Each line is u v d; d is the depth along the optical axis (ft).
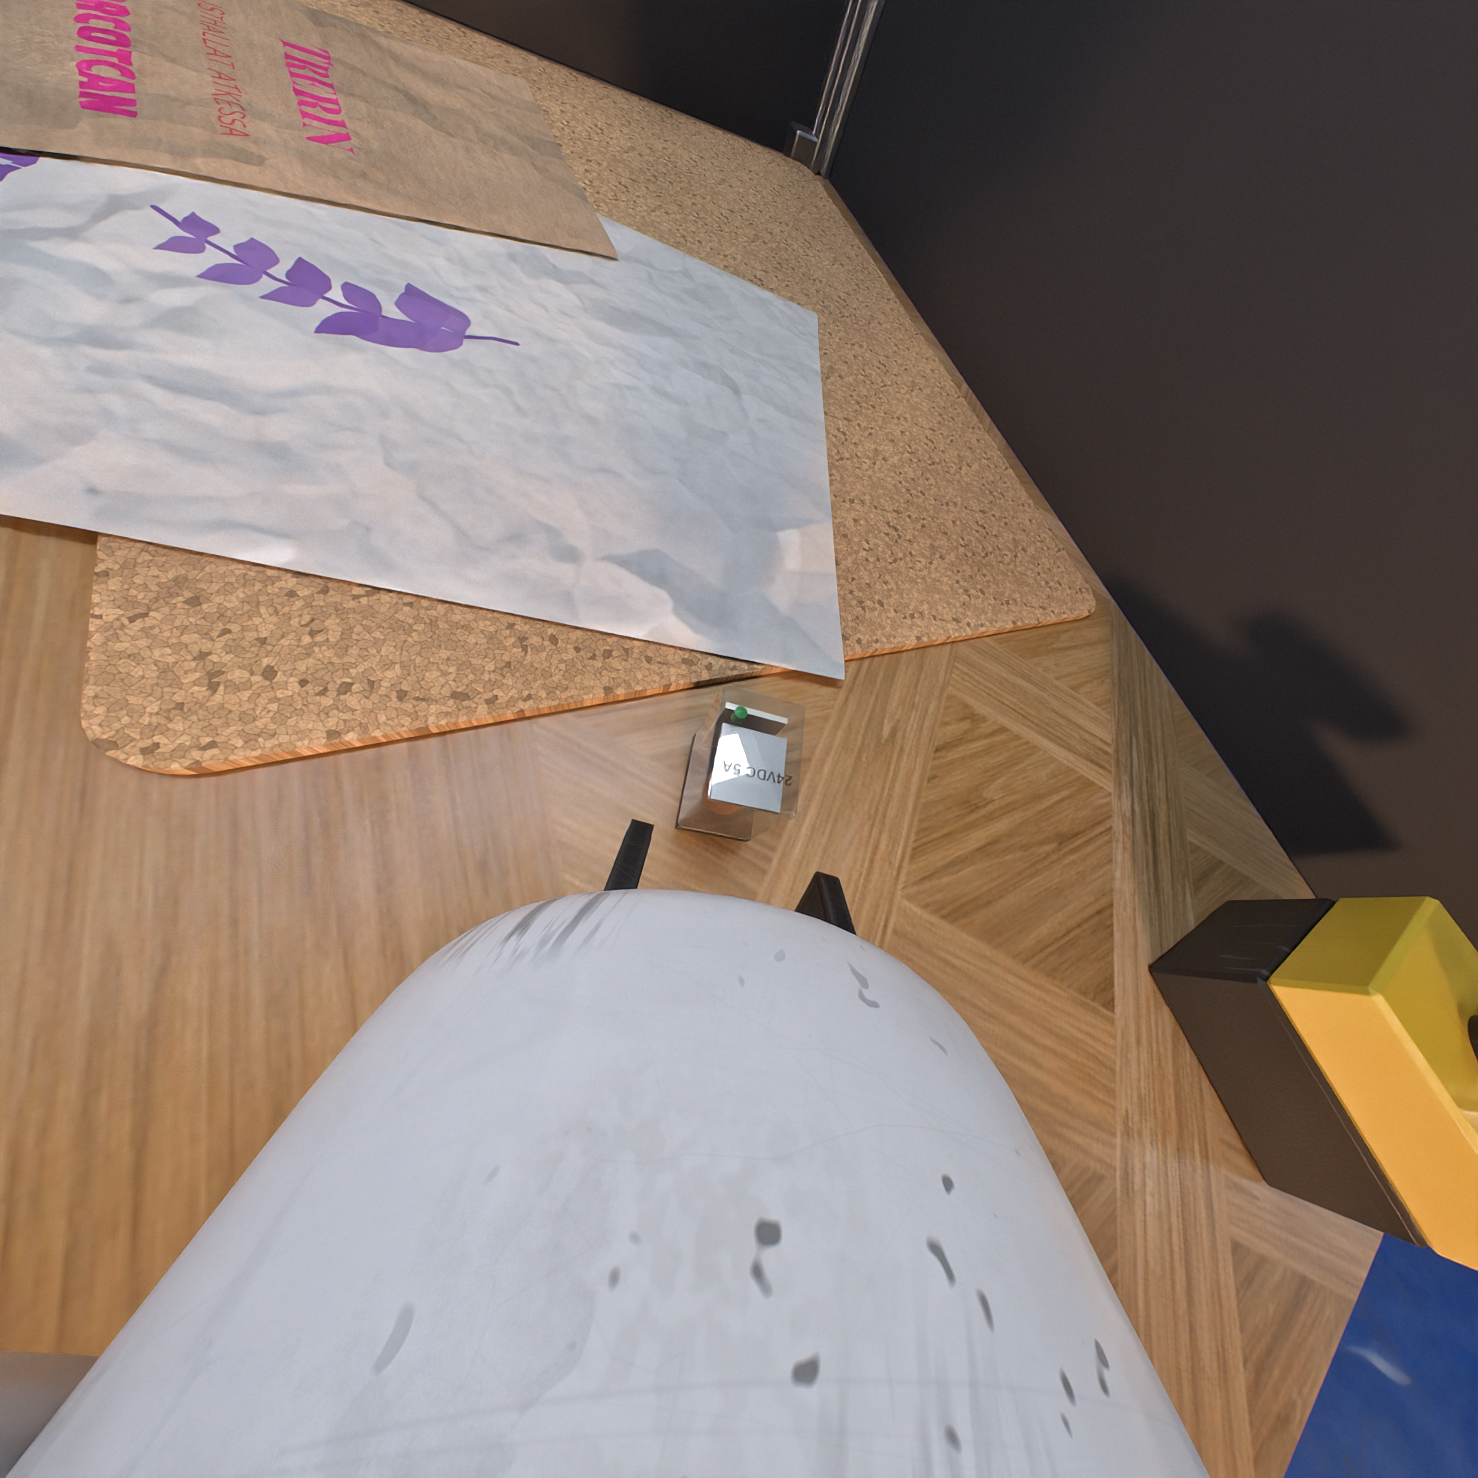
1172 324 0.692
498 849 0.355
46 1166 0.233
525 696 0.395
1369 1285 3.362
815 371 0.771
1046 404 0.868
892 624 0.589
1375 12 0.500
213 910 0.289
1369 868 0.628
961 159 0.916
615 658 0.438
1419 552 0.543
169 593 0.338
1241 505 0.666
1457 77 0.468
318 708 0.340
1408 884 0.601
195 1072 0.261
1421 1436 3.046
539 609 0.425
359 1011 0.293
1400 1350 3.240
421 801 0.350
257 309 0.455
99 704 0.300
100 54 0.519
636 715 0.437
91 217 0.437
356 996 0.295
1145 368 0.730
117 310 0.407
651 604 0.469
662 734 0.438
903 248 1.071
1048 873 0.528
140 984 0.267
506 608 0.416
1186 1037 0.498
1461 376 0.498
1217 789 0.707
